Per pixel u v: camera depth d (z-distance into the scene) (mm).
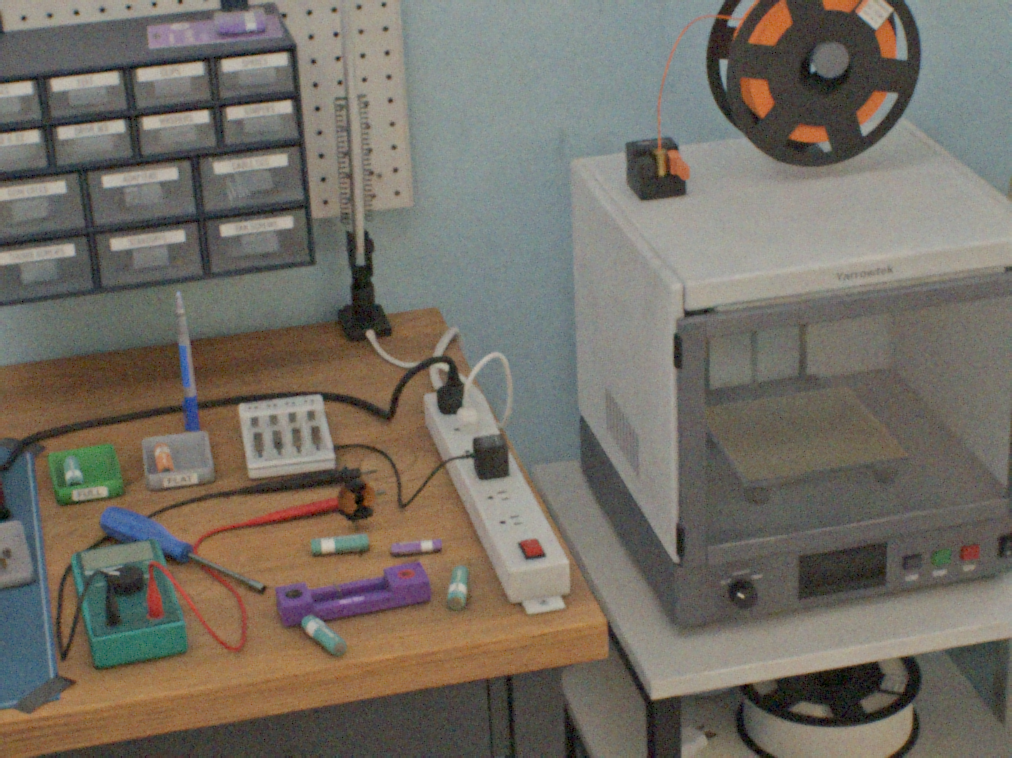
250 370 2299
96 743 1769
